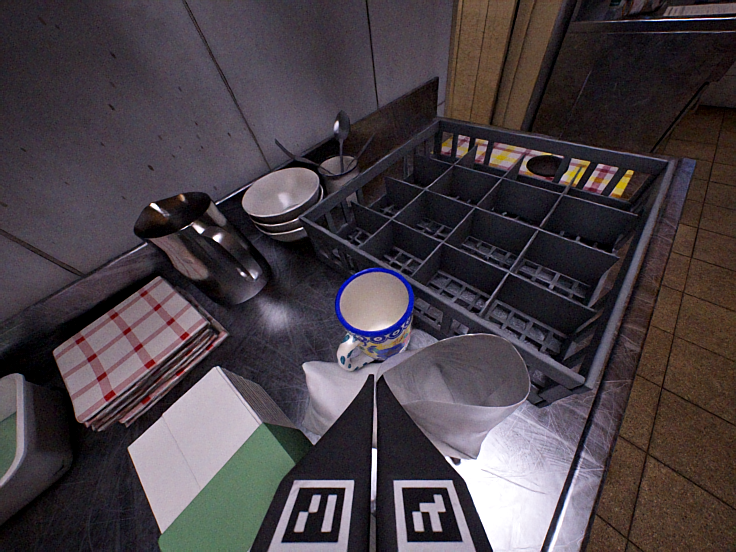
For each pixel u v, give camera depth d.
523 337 0.303
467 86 1.508
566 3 1.128
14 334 0.309
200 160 0.377
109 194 0.322
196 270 0.332
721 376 0.986
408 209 0.402
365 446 0.086
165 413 0.225
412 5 0.527
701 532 0.750
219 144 0.386
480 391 0.222
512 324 0.314
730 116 2.128
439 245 0.333
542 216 0.406
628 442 0.898
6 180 0.260
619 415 0.249
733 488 0.797
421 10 0.550
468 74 1.463
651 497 0.807
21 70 0.237
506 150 0.590
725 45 0.967
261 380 0.319
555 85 1.364
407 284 0.236
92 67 0.266
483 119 1.563
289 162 0.474
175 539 0.171
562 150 0.405
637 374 1.027
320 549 0.054
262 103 0.403
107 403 0.268
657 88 1.144
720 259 1.304
